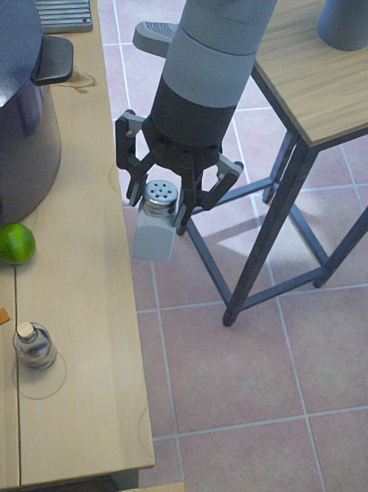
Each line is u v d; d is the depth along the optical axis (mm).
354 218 1799
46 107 648
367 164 1901
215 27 426
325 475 1439
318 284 1643
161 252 643
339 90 850
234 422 1483
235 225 1757
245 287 1317
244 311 1628
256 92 2013
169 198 593
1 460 594
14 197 668
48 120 664
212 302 1635
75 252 710
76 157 776
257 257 1165
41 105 627
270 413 1500
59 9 886
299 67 866
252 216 1776
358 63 879
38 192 710
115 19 2131
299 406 1514
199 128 489
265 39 889
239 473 1427
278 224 1041
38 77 591
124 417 622
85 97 825
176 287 1647
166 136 534
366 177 1876
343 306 1656
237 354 1568
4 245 649
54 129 702
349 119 826
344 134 828
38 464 594
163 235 620
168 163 554
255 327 1608
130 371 646
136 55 2054
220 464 1433
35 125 625
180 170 554
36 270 695
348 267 1717
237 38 431
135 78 2003
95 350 654
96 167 770
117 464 600
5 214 680
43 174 700
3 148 589
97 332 664
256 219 1773
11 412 616
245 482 1418
